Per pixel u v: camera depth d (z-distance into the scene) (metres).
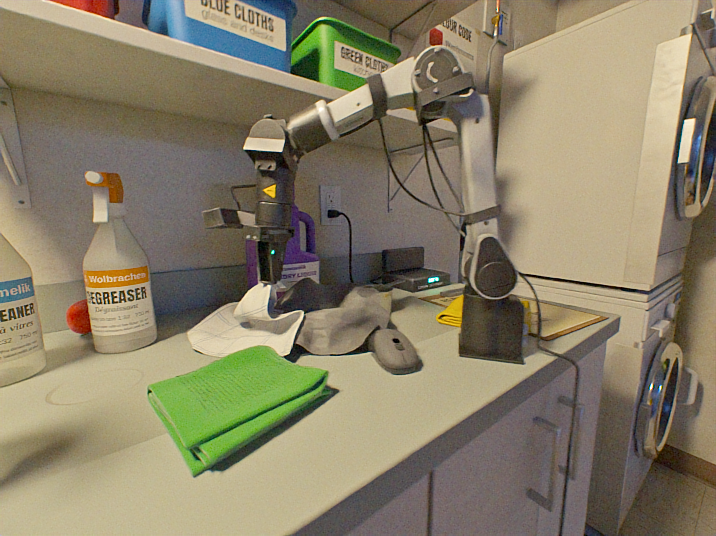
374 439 0.292
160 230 0.662
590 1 1.461
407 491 0.307
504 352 0.457
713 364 1.260
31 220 0.547
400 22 0.923
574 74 1.020
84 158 0.578
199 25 0.451
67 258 0.580
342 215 0.938
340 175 0.916
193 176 0.687
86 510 0.224
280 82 0.502
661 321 1.018
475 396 0.362
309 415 0.327
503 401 0.375
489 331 0.455
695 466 1.328
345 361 0.449
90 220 0.593
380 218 1.031
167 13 0.441
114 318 0.465
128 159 0.616
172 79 0.481
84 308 0.518
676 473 1.360
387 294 0.652
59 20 0.348
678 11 0.828
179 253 0.689
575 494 0.670
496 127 1.374
